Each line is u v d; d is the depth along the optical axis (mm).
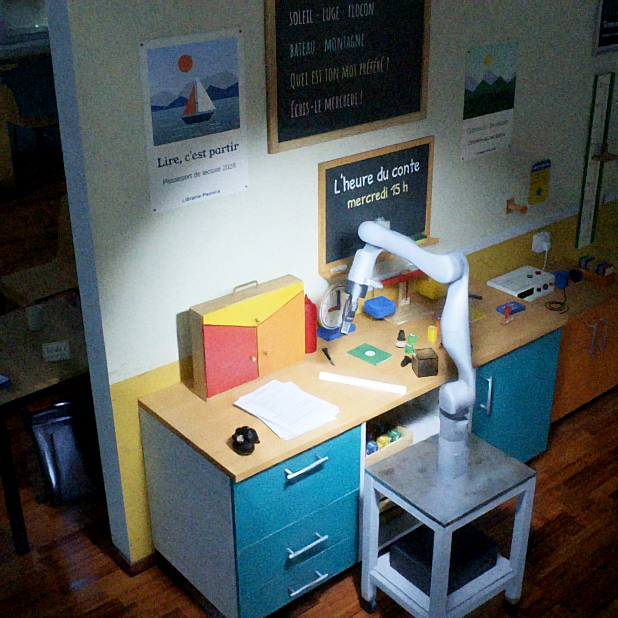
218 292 3331
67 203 5083
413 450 3157
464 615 3073
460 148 3931
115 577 3509
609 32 4345
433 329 3589
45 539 3712
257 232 3356
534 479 3042
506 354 3624
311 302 3481
